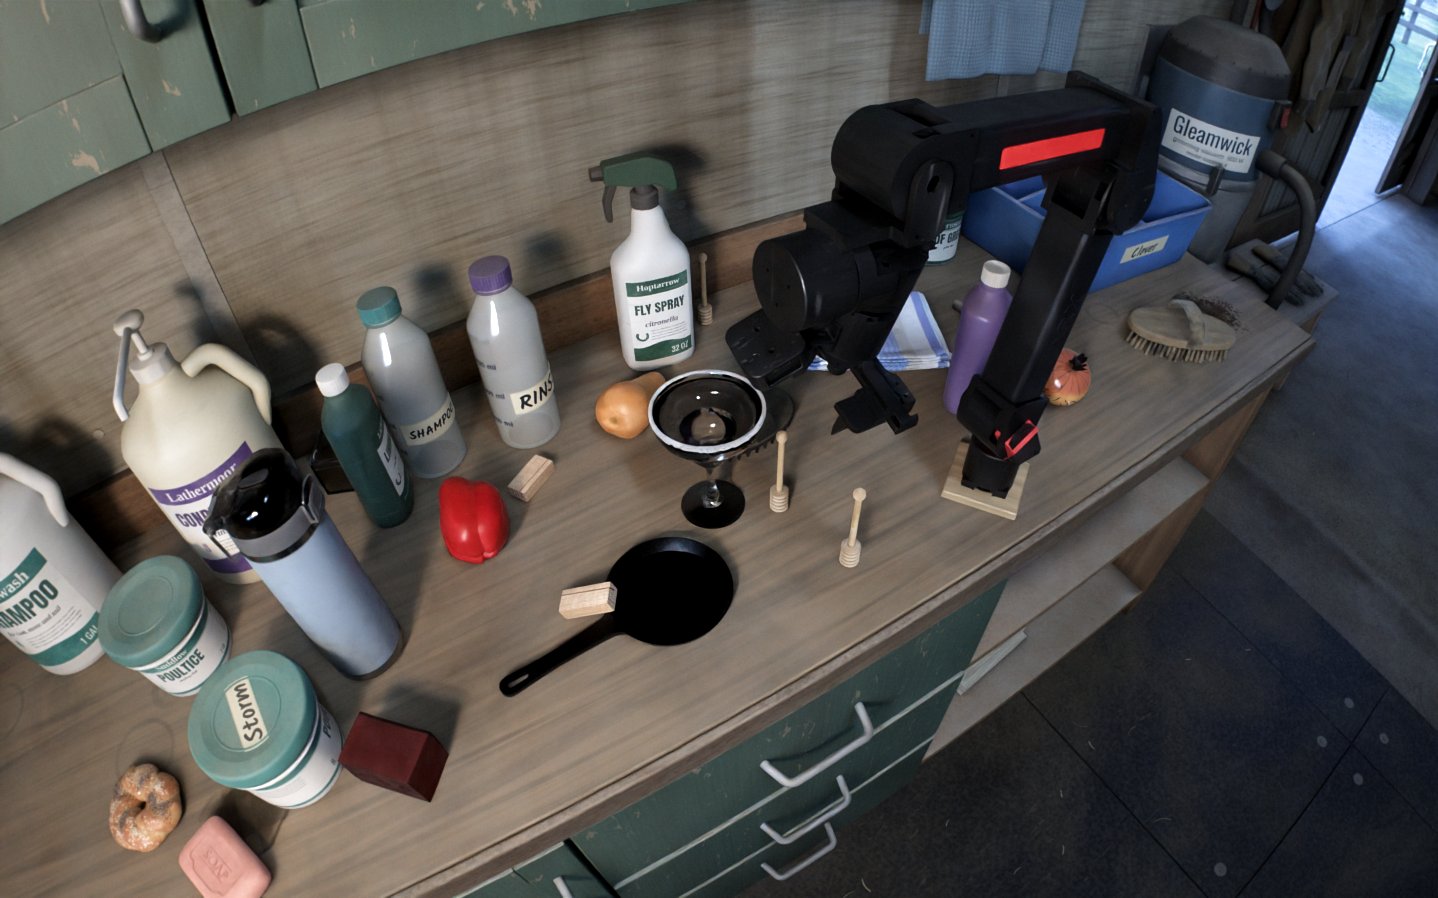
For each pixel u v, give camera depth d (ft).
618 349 3.270
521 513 2.626
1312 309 6.622
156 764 1.837
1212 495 6.791
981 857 4.529
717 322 3.422
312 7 1.118
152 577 1.952
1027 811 4.744
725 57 2.824
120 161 1.050
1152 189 1.870
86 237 1.756
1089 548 4.197
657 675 2.226
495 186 2.644
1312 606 5.912
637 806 2.203
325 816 1.824
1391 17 8.275
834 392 3.118
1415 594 6.027
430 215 2.557
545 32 2.342
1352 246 11.219
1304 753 4.948
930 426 3.002
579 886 2.390
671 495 2.710
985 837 4.624
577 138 2.711
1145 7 3.964
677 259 2.832
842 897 4.348
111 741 1.857
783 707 2.232
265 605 2.286
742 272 3.596
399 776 1.778
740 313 3.475
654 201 2.661
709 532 2.603
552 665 2.180
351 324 2.632
